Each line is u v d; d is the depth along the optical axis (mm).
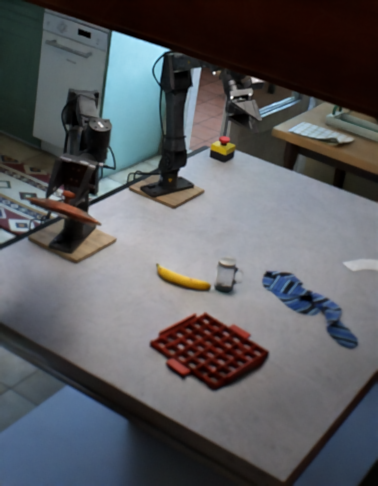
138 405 2111
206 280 2642
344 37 395
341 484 2780
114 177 5149
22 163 5139
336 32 396
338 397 2216
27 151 5321
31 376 3428
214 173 3353
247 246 2866
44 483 2623
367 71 392
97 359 2228
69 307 2420
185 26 443
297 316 2528
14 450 2730
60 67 5069
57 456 2730
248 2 418
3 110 5395
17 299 2423
